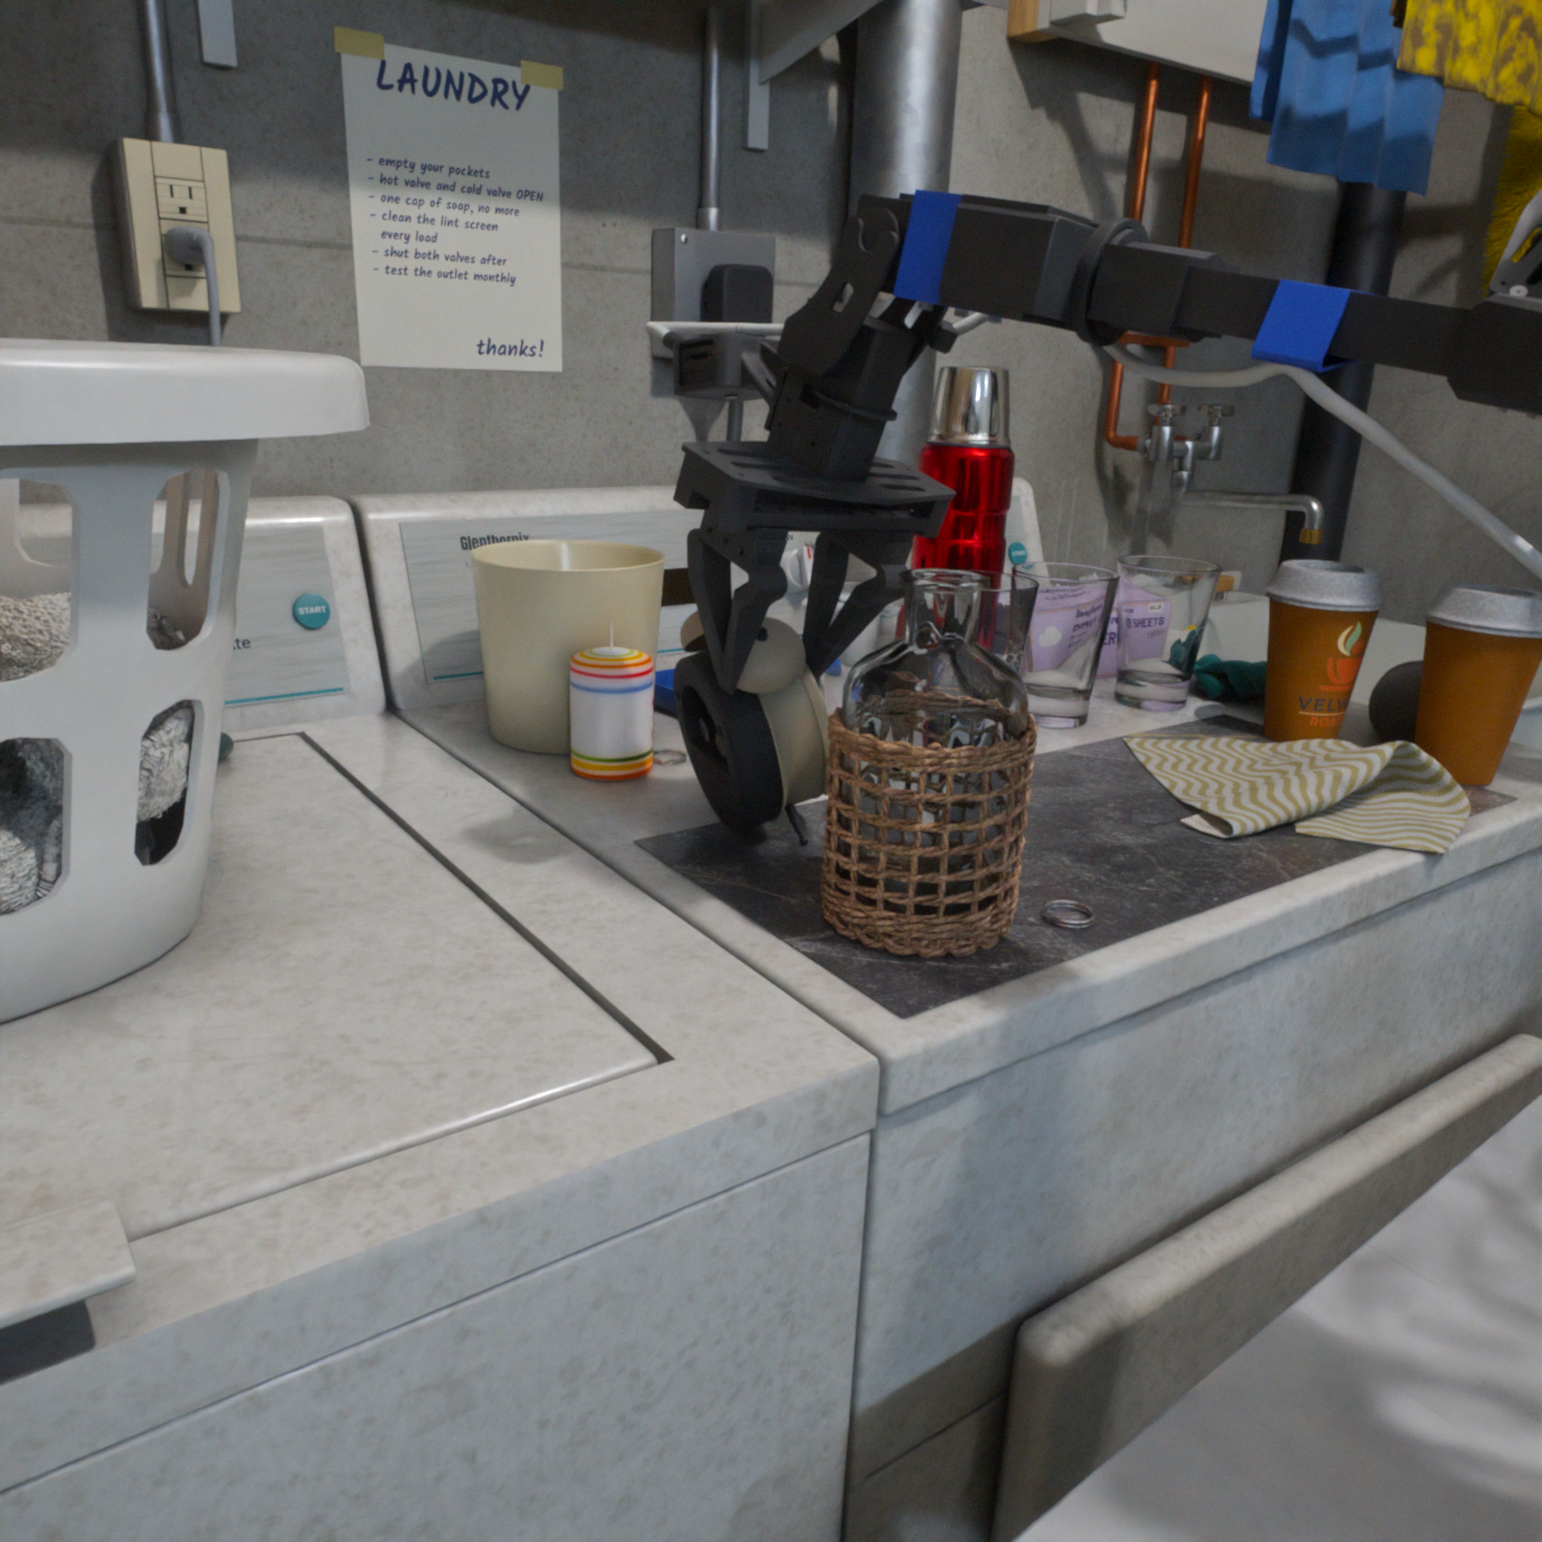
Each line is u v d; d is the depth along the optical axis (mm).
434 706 884
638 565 847
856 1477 537
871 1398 527
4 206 889
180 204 910
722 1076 446
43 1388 309
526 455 1173
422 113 1034
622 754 739
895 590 614
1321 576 824
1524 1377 499
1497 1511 439
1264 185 1680
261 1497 356
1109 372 1606
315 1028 464
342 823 661
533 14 1065
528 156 1094
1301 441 1896
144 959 499
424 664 882
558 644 761
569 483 1206
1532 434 1708
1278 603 849
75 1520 324
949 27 1187
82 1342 317
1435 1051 783
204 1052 446
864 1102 463
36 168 894
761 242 1205
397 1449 380
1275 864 657
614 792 727
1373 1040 723
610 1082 439
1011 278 454
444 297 1086
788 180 1254
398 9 1002
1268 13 1271
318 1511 369
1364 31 1335
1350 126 1365
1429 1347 513
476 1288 380
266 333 1012
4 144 880
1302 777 732
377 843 637
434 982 501
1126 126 1502
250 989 490
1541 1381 498
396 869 607
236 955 516
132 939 490
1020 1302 576
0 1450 307
